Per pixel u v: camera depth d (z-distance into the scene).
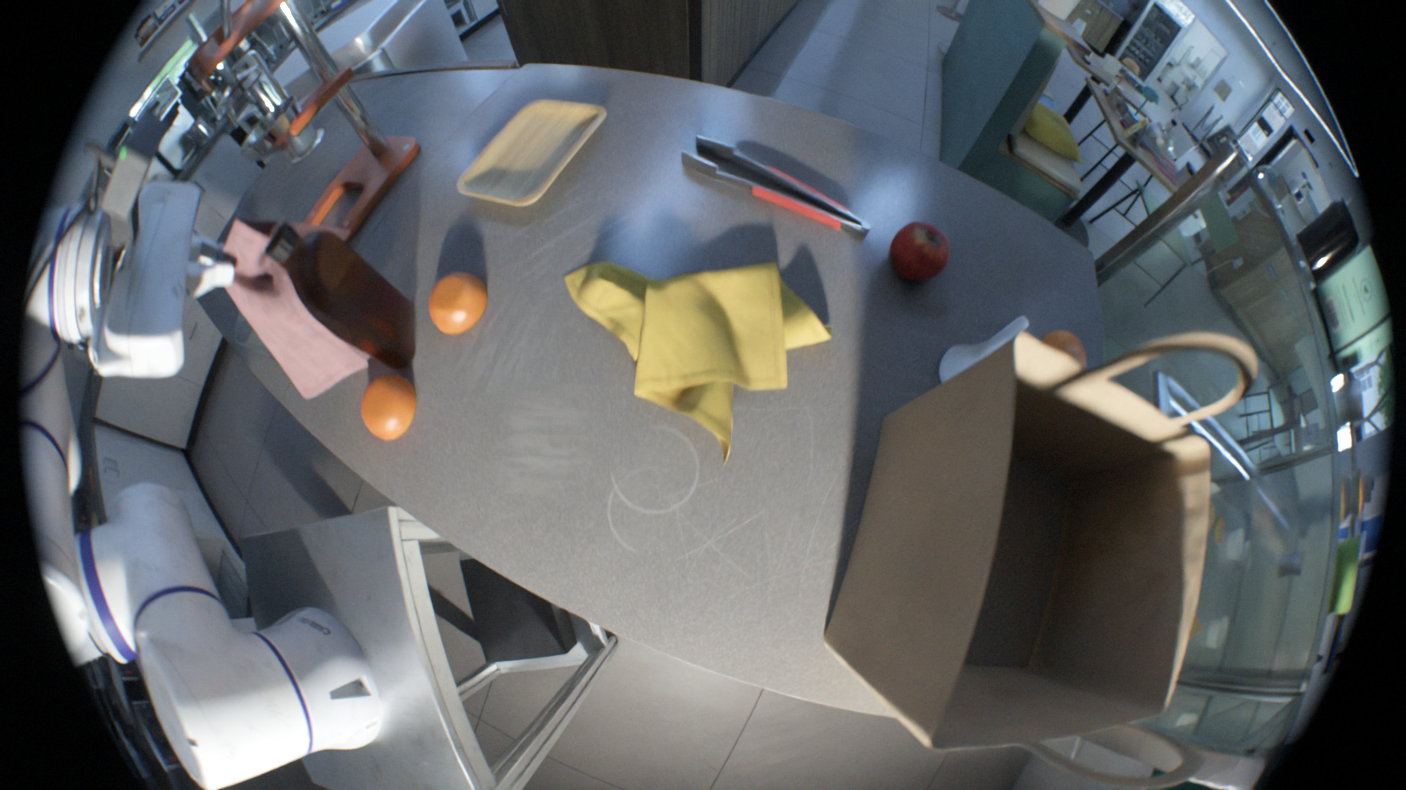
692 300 0.395
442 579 1.144
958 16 2.349
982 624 0.326
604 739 1.010
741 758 0.997
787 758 0.994
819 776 0.967
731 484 0.369
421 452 0.372
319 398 0.386
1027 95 0.920
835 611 0.328
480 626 0.889
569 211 0.454
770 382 0.390
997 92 1.034
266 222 0.196
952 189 0.479
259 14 0.131
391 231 0.455
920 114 1.796
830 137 0.498
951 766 0.942
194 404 1.159
